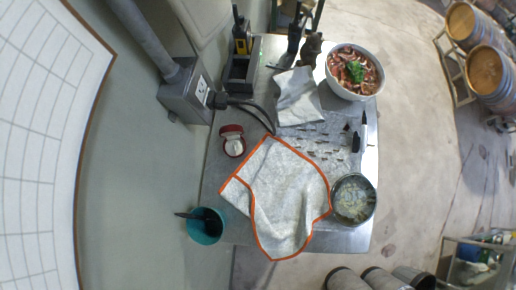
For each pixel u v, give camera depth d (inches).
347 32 62.97
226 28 17.69
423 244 49.26
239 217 16.93
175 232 13.18
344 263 49.24
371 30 63.72
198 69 9.62
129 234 7.66
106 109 5.65
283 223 16.58
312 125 18.15
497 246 22.67
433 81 60.09
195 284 17.81
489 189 51.59
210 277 24.29
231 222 16.85
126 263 7.15
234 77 18.66
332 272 47.14
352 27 63.62
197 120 12.23
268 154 17.65
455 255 39.84
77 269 3.21
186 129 13.63
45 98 2.21
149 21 6.55
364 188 16.64
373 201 16.04
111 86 5.63
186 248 15.44
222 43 17.68
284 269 49.23
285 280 48.63
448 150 54.88
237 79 17.07
